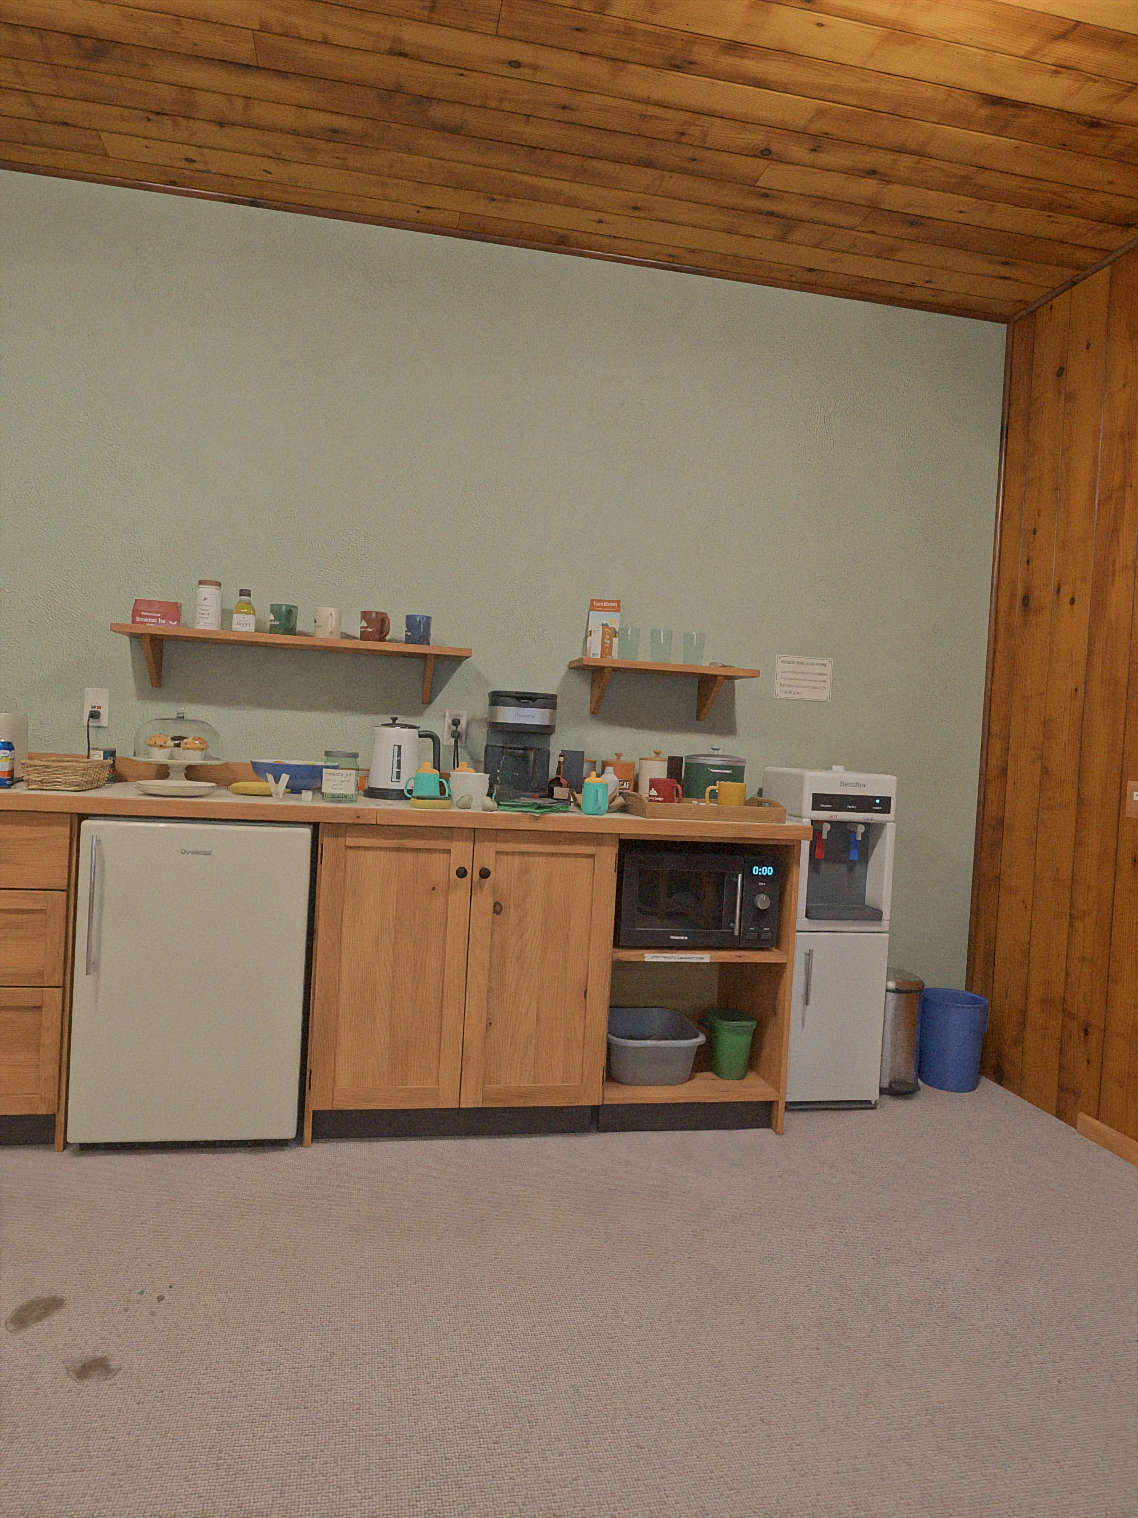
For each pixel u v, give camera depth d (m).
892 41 2.169
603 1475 1.477
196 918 2.451
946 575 3.491
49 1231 2.075
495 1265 2.048
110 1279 1.913
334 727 3.090
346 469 3.076
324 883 2.536
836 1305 1.969
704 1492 1.454
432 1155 2.560
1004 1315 1.964
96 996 2.410
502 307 3.157
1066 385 3.211
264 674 3.045
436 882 2.602
